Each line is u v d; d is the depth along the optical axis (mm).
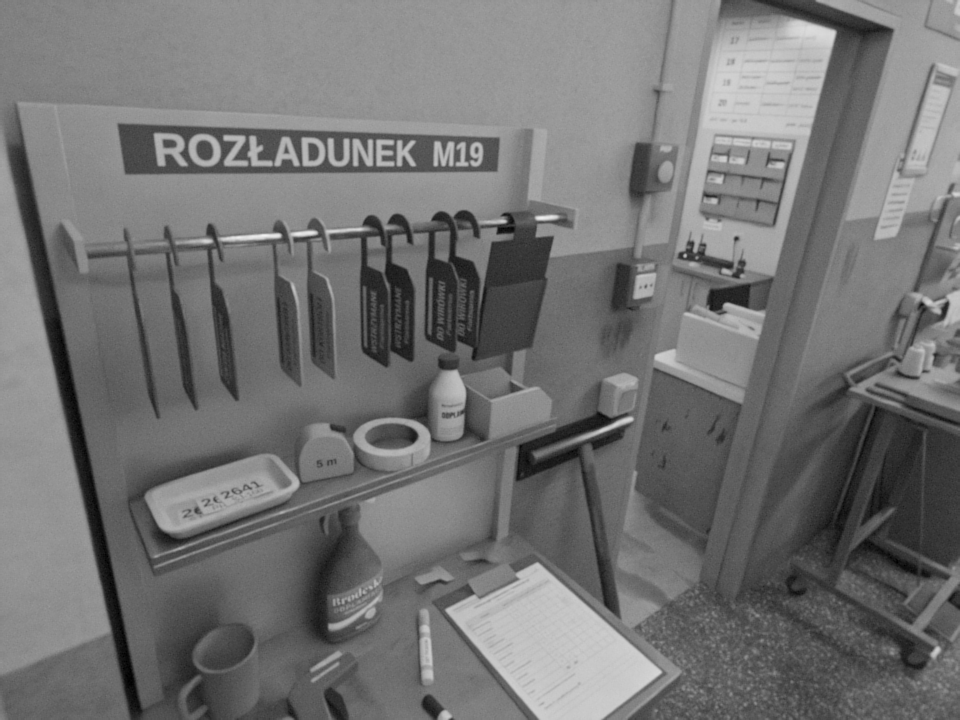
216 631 839
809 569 2376
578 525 1468
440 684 888
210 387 751
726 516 2317
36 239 622
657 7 1058
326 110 762
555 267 1116
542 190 1033
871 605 2215
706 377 2636
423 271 893
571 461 1358
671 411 2796
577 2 948
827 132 1797
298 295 783
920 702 2010
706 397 2635
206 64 664
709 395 2621
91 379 649
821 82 3767
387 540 1031
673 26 1075
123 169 619
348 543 903
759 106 4091
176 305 602
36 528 249
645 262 1225
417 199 846
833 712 1954
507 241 827
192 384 602
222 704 798
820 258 1889
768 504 2257
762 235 4238
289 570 922
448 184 870
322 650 930
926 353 2280
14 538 245
